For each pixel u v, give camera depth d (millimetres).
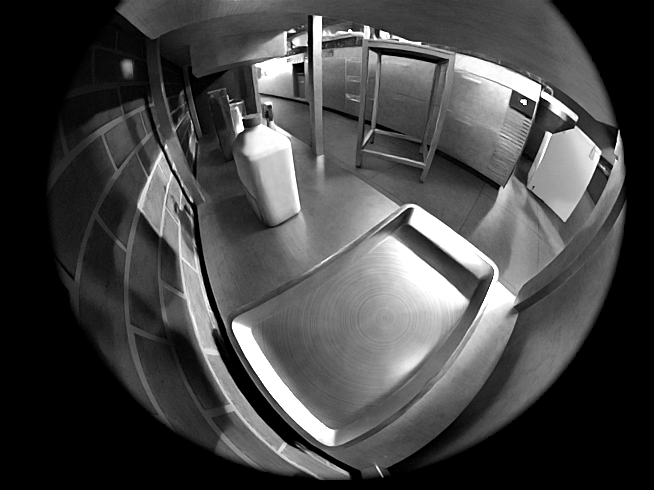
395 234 455
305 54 2041
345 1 112
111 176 110
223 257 385
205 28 298
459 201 915
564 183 628
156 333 85
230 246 414
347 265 377
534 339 103
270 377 172
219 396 85
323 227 479
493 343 184
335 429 98
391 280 354
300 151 827
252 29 488
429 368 175
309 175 670
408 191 981
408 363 206
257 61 777
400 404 118
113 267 71
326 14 157
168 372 52
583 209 718
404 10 116
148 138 270
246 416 78
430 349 221
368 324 280
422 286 336
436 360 185
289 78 2674
